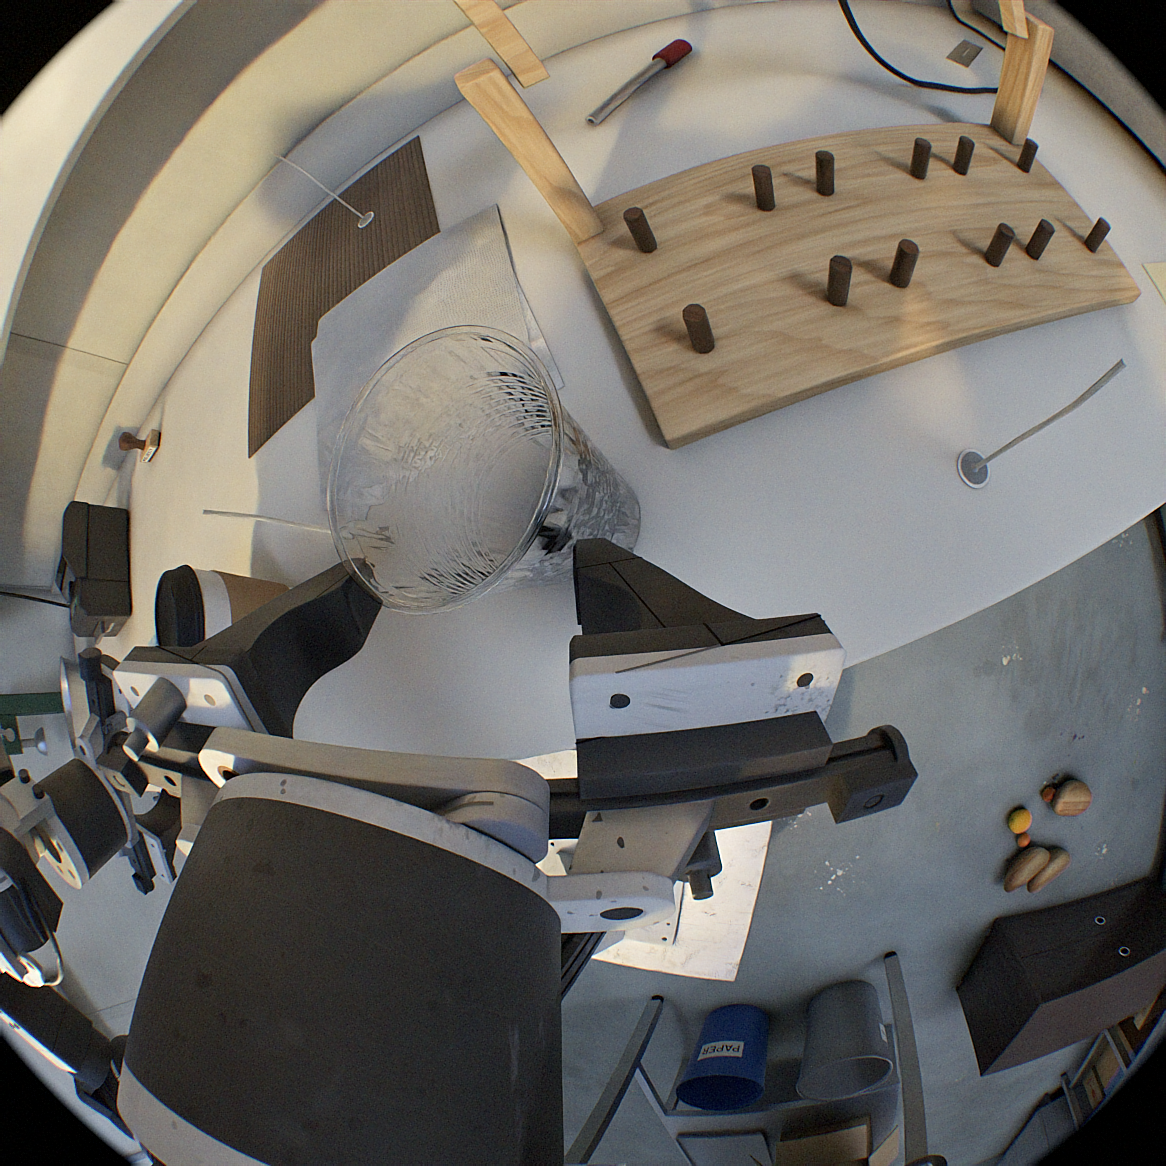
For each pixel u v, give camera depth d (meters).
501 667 0.238
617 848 0.061
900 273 0.149
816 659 0.067
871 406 0.179
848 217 0.166
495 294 0.250
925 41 0.124
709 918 0.587
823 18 0.161
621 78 0.231
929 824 0.841
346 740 0.279
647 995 1.058
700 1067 0.719
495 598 0.241
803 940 0.922
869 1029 0.621
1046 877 0.598
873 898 0.870
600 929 0.058
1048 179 0.105
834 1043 0.621
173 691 0.068
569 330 0.233
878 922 0.852
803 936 0.924
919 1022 0.716
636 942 0.623
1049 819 0.689
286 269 0.353
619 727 0.072
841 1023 0.684
